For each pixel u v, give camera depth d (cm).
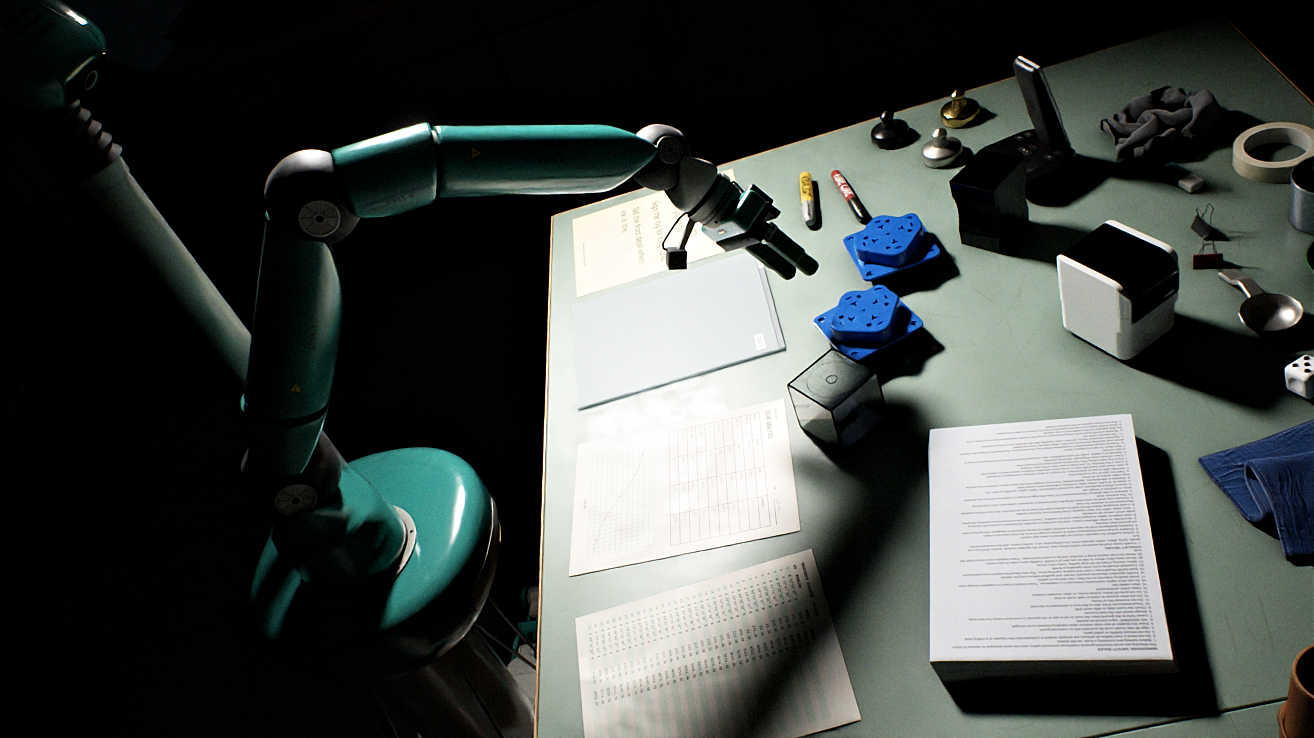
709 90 318.8
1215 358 123.4
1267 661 97.9
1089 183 151.1
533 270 342.0
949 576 110.4
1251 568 104.6
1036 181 150.5
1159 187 146.1
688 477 135.1
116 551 306.8
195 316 140.5
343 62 307.3
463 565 148.0
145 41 366.3
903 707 105.4
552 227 185.7
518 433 289.8
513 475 279.0
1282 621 100.1
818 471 129.5
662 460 138.5
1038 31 311.7
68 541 316.9
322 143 323.8
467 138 121.2
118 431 349.9
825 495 126.7
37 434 332.7
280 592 152.1
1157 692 99.0
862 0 302.9
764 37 308.7
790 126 328.0
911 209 159.0
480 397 305.5
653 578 125.8
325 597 148.2
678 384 147.8
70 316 364.1
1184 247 137.0
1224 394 119.6
